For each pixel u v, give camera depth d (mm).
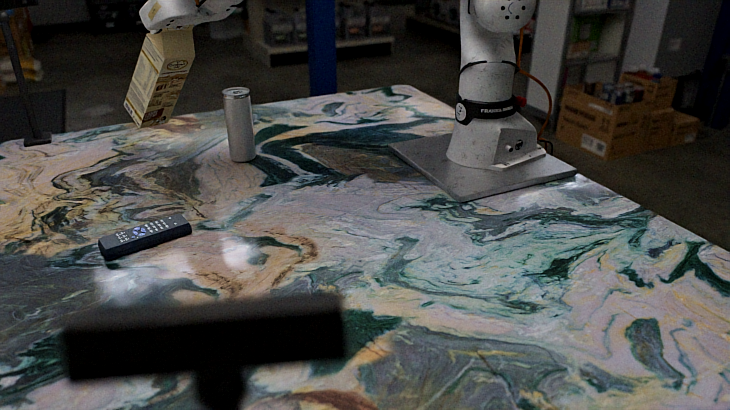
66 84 4407
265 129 1415
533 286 825
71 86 4355
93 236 951
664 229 971
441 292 812
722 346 708
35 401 628
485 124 1131
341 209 1037
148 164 1222
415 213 1024
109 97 4087
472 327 744
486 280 839
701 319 756
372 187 1119
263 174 1174
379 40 5127
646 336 726
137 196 1085
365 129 1414
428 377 664
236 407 263
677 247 919
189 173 1180
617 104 2906
